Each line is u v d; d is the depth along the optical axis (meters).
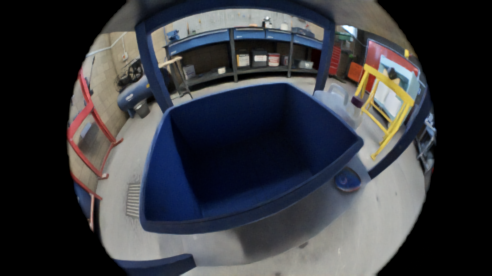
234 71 1.406
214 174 0.323
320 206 0.237
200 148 0.374
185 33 1.019
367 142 0.625
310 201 0.255
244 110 0.330
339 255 0.160
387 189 0.275
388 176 0.337
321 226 0.192
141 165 0.565
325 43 0.298
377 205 0.251
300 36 1.119
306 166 0.324
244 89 0.279
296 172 0.315
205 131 0.331
